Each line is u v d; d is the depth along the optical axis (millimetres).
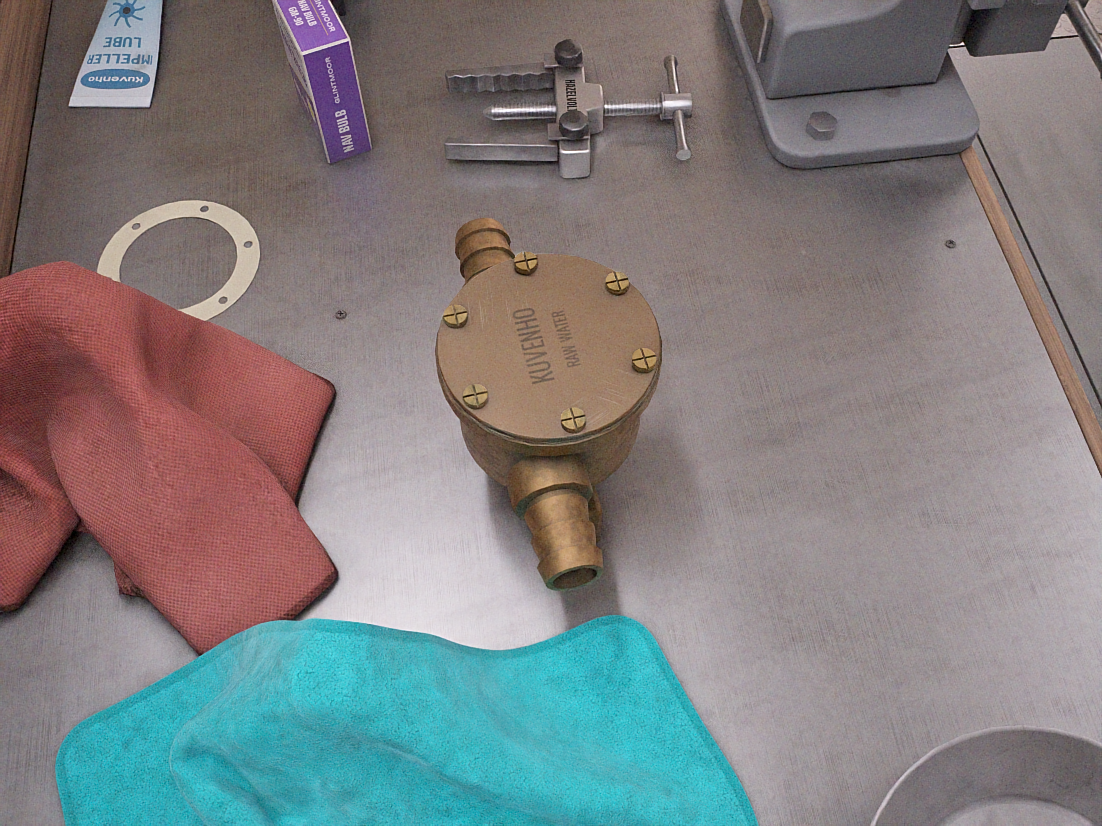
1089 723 482
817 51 628
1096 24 2038
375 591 516
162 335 519
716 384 573
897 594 513
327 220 631
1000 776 449
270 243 623
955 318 594
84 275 486
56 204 639
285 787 435
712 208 634
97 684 493
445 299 602
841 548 526
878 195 639
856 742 479
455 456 552
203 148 661
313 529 532
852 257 615
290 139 664
